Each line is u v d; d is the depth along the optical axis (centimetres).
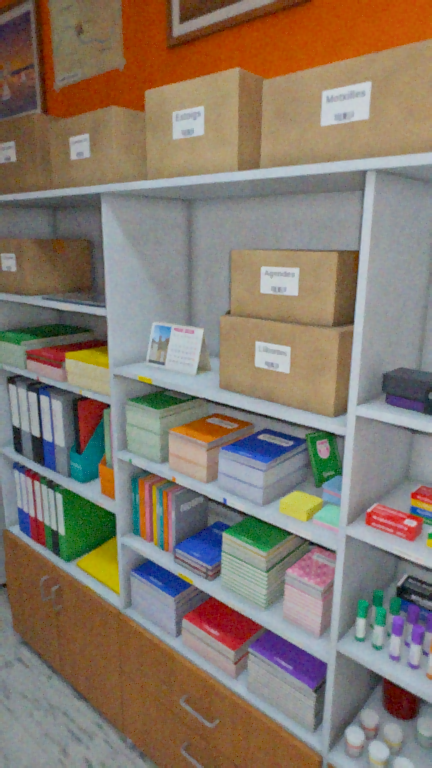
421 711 142.8
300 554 148.4
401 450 130.5
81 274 205.2
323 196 138.5
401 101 91.1
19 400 206.1
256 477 131.4
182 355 152.7
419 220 113.2
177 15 160.1
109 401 162.6
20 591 231.3
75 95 200.2
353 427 107.7
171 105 127.8
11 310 214.8
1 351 205.2
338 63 97.6
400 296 112.9
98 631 191.5
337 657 123.6
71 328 218.9
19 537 225.8
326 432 146.7
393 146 93.5
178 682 163.9
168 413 154.7
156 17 166.8
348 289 118.3
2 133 177.2
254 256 123.9
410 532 107.9
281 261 119.7
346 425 110.2
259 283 124.6
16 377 212.8
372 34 124.6
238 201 156.8
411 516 111.6
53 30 201.2
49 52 205.4
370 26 124.6
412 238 112.1
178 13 159.7
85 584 195.2
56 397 188.1
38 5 203.5
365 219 97.5
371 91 94.4
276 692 141.6
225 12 148.8
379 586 136.6
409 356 123.1
